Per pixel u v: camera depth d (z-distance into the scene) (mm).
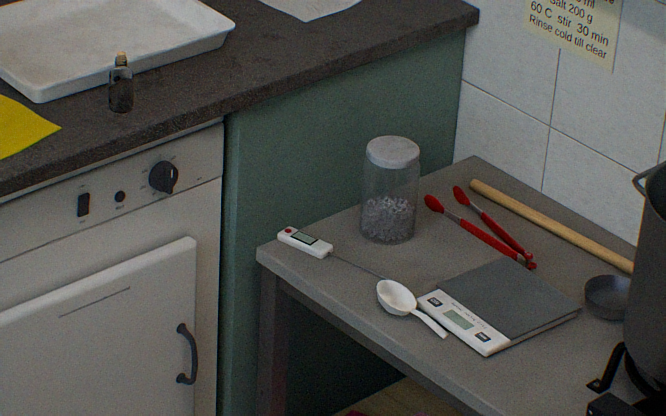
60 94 2892
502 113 3342
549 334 2932
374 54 3141
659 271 2600
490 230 3199
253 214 3151
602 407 2645
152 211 3011
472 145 3434
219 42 3073
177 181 3016
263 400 3270
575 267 3110
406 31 3189
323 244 3098
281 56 3076
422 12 3262
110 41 3081
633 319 2697
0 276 2835
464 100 3410
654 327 2641
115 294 2986
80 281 2942
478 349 2866
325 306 3009
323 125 3176
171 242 3062
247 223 3150
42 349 2922
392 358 2943
